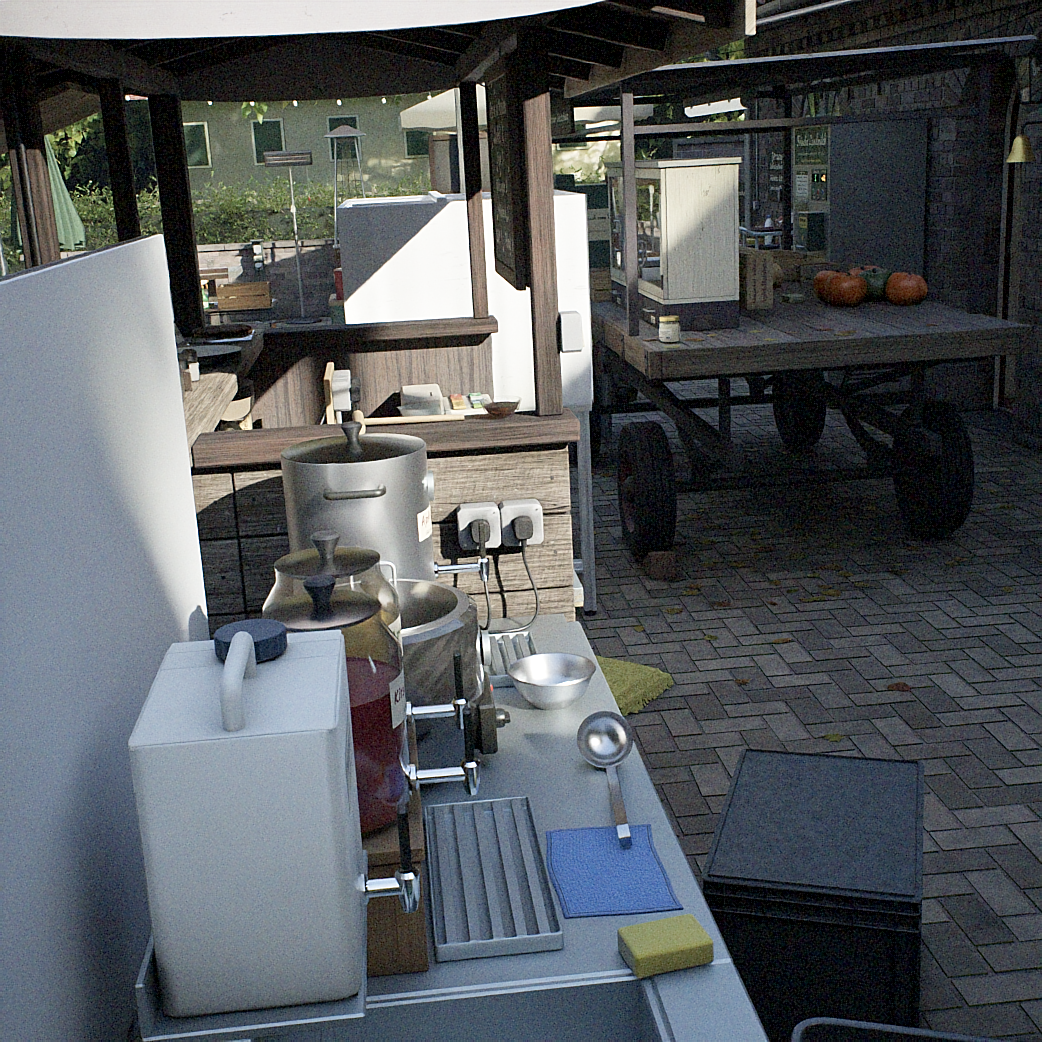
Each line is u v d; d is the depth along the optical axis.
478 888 1.735
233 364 3.639
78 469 1.348
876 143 8.866
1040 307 7.584
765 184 12.692
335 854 1.148
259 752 1.116
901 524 6.463
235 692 1.117
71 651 1.273
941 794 3.794
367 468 2.264
